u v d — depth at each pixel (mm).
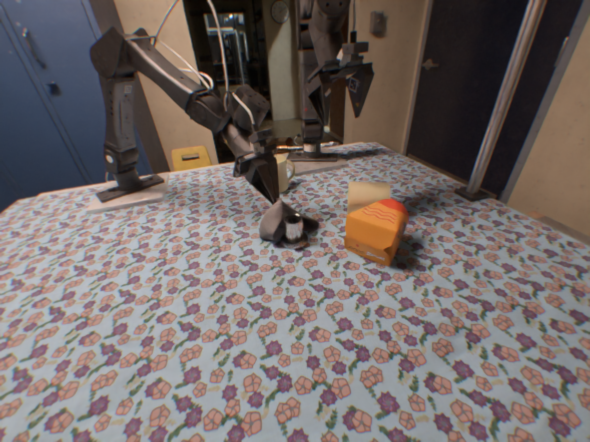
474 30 1501
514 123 1404
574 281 440
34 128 1121
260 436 284
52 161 1204
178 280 492
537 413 286
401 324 391
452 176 1873
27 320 430
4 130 1092
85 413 310
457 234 566
